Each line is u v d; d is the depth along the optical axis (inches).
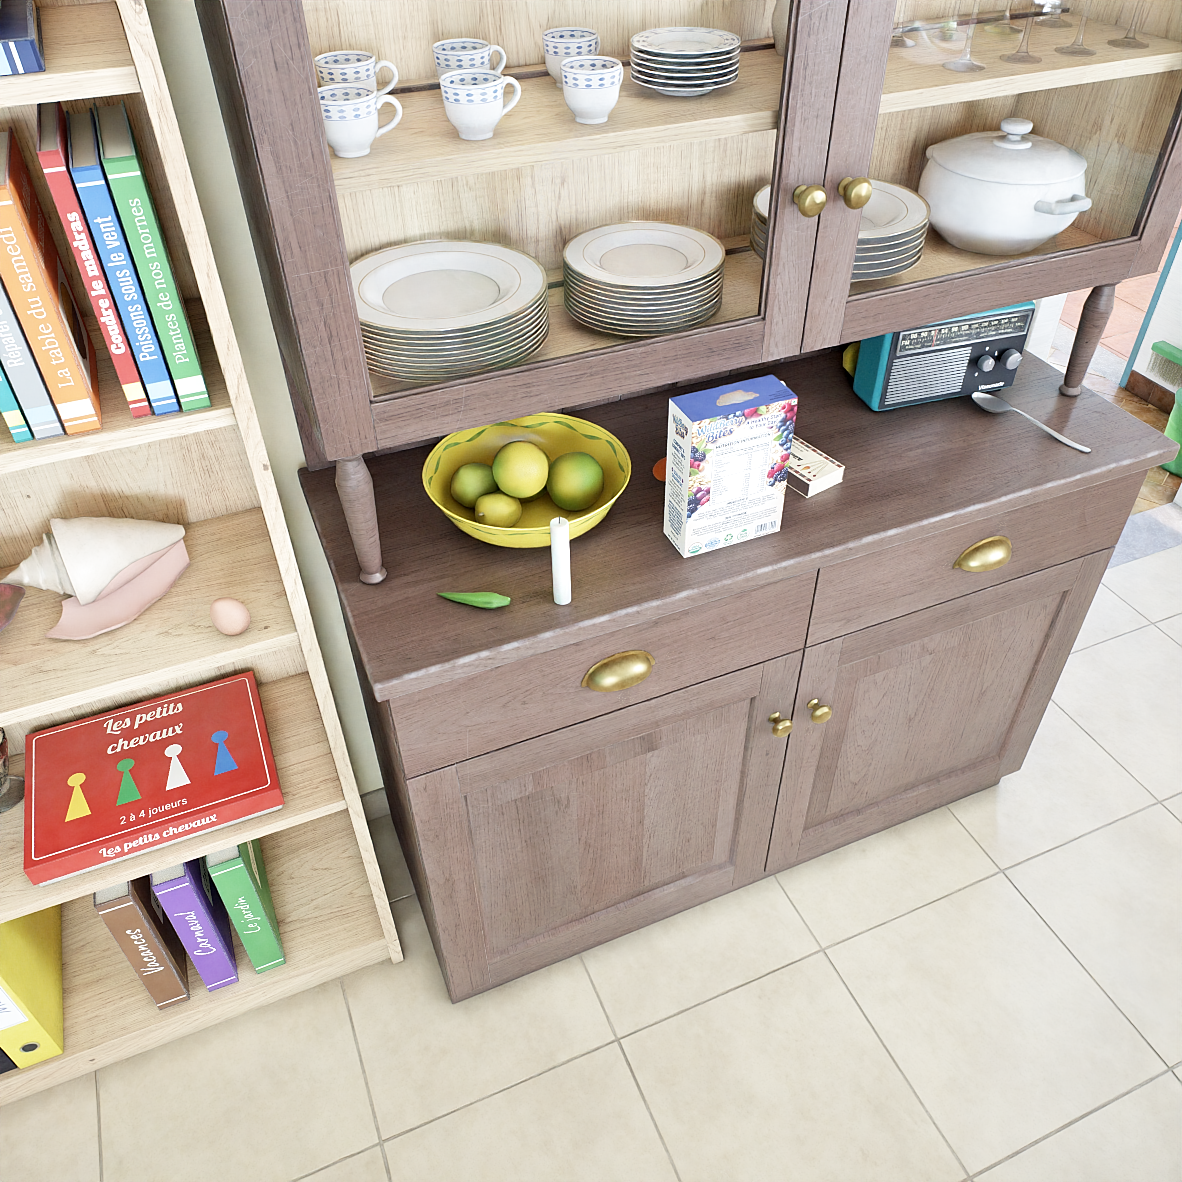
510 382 42.26
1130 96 52.35
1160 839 75.66
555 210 51.83
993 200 51.50
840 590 53.47
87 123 37.54
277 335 48.52
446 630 45.39
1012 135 52.72
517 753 50.90
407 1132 60.39
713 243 48.42
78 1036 61.40
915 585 56.00
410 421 41.46
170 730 58.50
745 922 70.73
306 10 41.97
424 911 67.68
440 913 56.91
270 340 51.49
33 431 37.94
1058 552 59.91
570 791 54.84
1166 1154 58.96
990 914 71.02
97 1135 60.35
